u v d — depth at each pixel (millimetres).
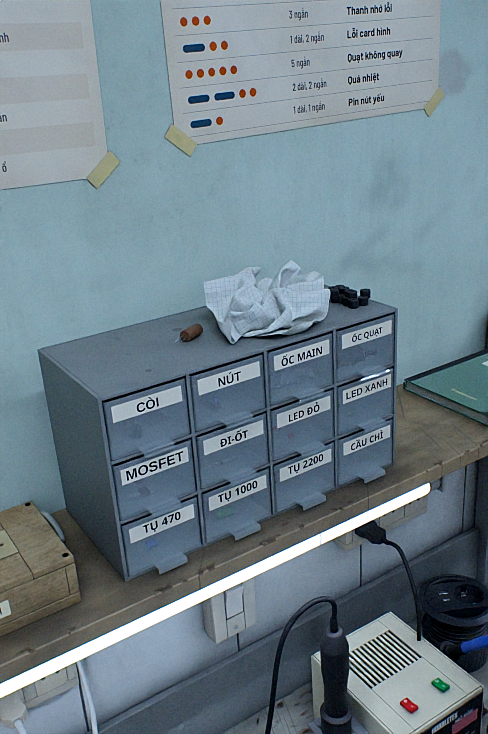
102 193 827
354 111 981
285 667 1204
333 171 992
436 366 1226
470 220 1166
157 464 715
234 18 850
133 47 798
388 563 1312
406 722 1005
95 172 814
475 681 1060
